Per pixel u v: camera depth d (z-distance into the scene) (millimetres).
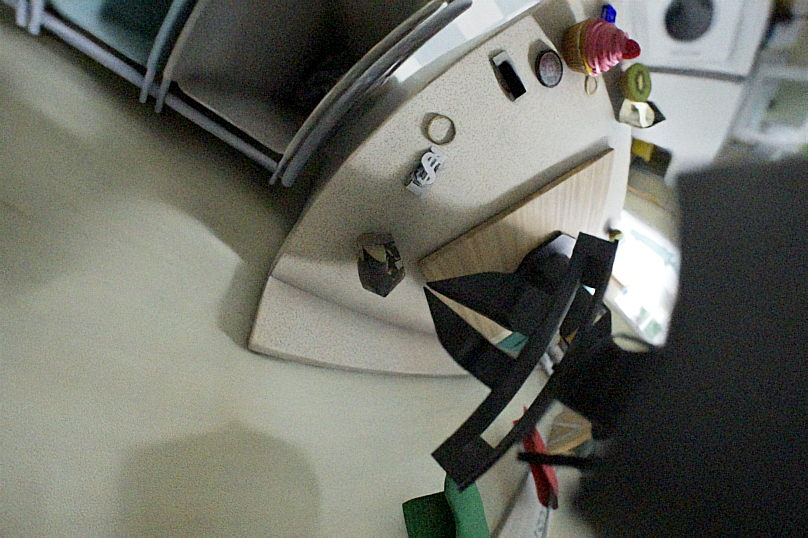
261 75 288
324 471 113
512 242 281
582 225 320
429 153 175
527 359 78
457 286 127
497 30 107
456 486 106
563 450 359
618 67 129
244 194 271
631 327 1136
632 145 1324
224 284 164
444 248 258
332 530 73
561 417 673
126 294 70
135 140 108
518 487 230
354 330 264
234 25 121
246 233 233
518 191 238
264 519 55
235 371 122
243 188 276
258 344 145
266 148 439
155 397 58
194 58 108
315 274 231
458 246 253
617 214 376
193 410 75
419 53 645
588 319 62
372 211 202
